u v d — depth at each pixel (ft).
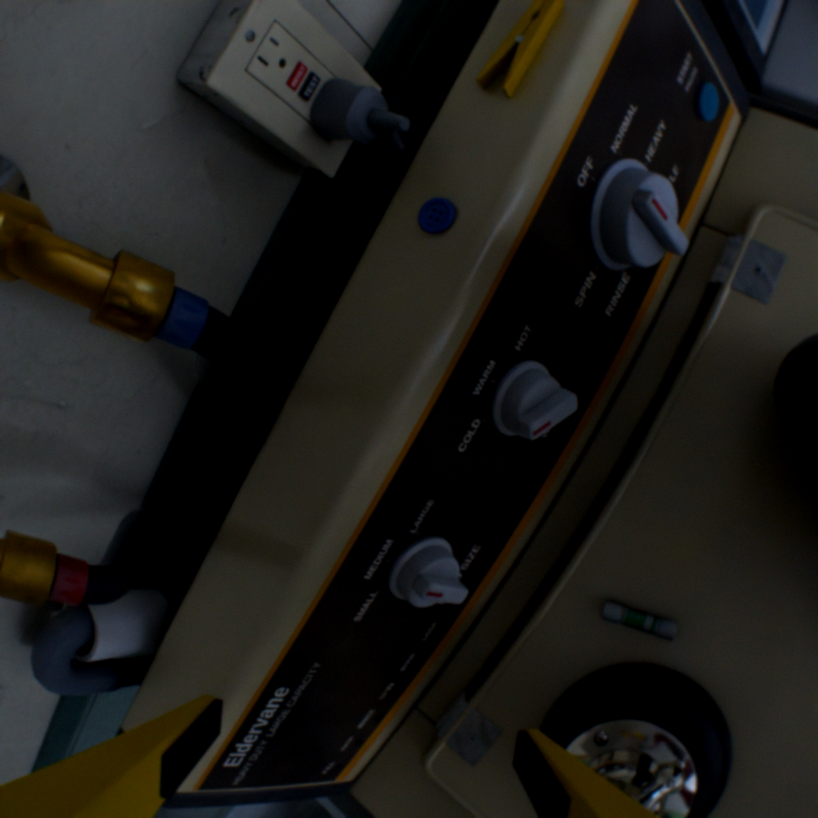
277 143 1.105
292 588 1.095
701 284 1.212
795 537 0.972
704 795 0.924
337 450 1.073
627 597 1.173
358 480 1.049
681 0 0.912
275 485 1.146
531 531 1.360
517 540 1.343
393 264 1.057
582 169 0.976
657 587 1.137
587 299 1.117
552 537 1.360
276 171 1.210
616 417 1.307
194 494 1.552
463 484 1.167
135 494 1.398
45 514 1.228
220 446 1.531
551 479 1.304
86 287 0.700
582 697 1.140
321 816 2.888
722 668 1.017
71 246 0.690
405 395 1.016
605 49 0.891
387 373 1.034
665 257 1.187
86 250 0.705
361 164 1.369
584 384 1.220
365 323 1.076
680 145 1.072
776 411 1.031
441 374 1.025
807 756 0.860
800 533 0.967
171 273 0.765
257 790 1.345
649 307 1.232
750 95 1.205
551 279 1.049
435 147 1.035
